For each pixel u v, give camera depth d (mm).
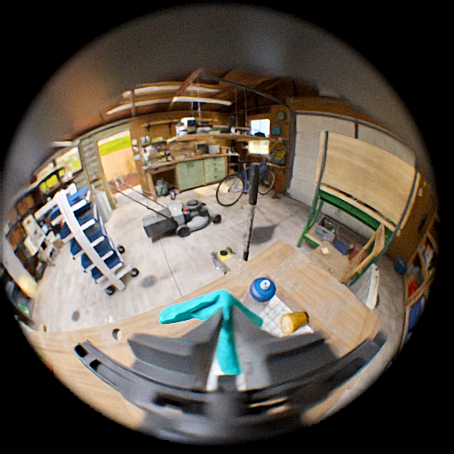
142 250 1617
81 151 1624
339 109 942
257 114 2586
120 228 2097
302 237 1428
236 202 2687
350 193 721
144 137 2384
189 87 1455
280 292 418
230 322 88
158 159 3017
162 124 2572
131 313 873
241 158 3894
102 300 904
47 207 332
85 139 1579
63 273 1009
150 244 1720
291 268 492
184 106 2495
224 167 3618
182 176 3095
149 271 1329
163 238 1826
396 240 676
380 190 428
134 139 2391
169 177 3482
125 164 4593
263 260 549
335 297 323
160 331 302
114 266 1006
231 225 2021
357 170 584
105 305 865
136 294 1062
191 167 3095
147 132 2483
